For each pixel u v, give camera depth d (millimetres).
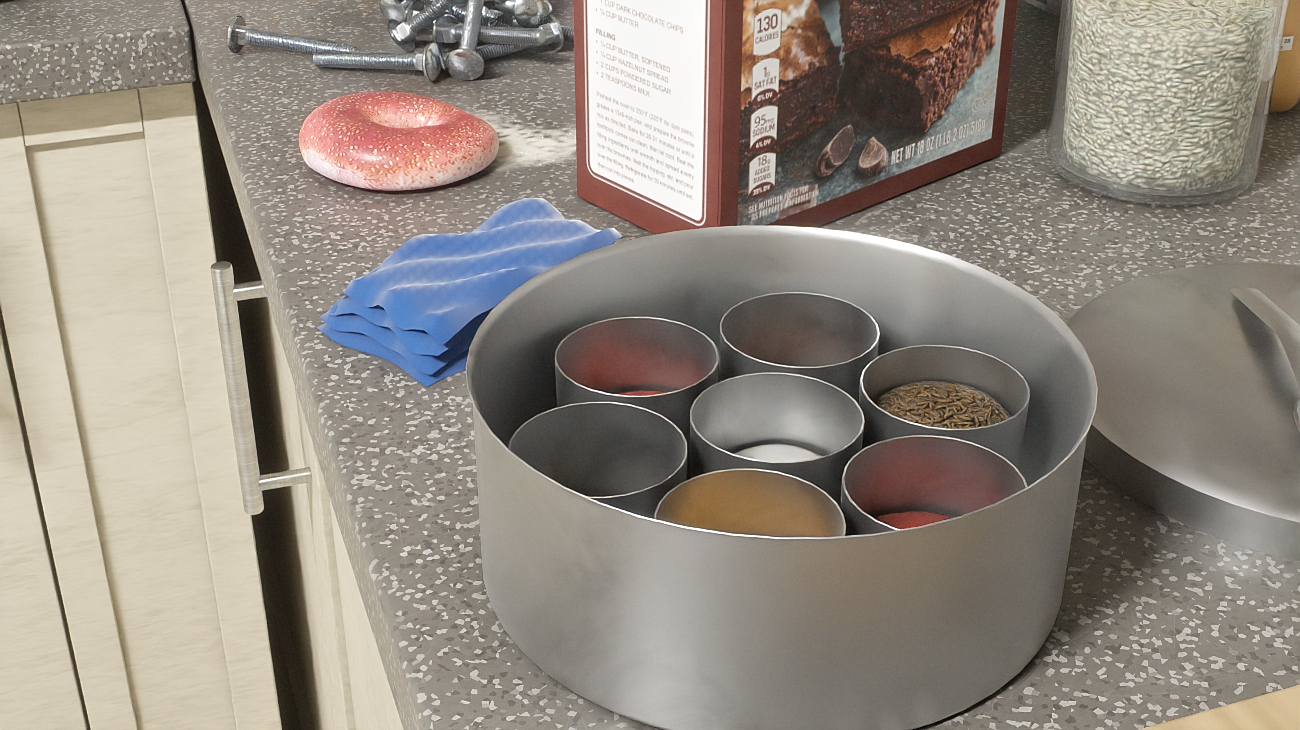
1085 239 778
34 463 1174
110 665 1272
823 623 461
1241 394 617
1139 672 513
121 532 1229
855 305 604
